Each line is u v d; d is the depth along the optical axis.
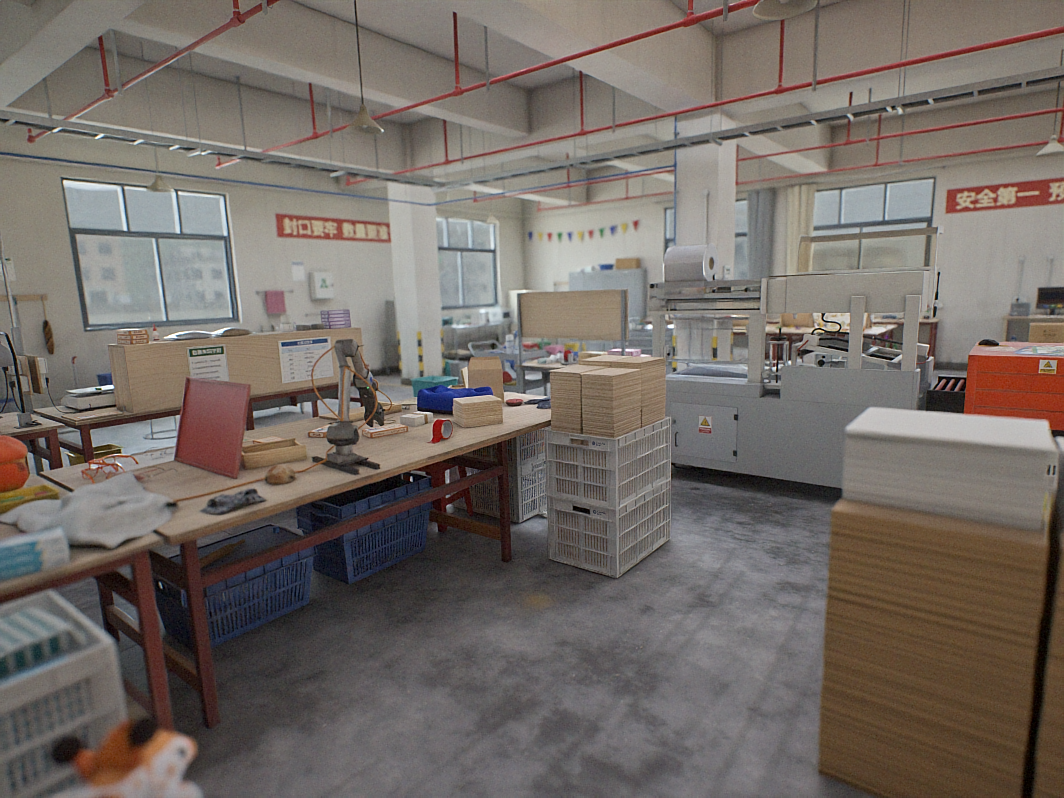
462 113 6.884
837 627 1.707
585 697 2.177
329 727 2.068
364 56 5.830
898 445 1.639
